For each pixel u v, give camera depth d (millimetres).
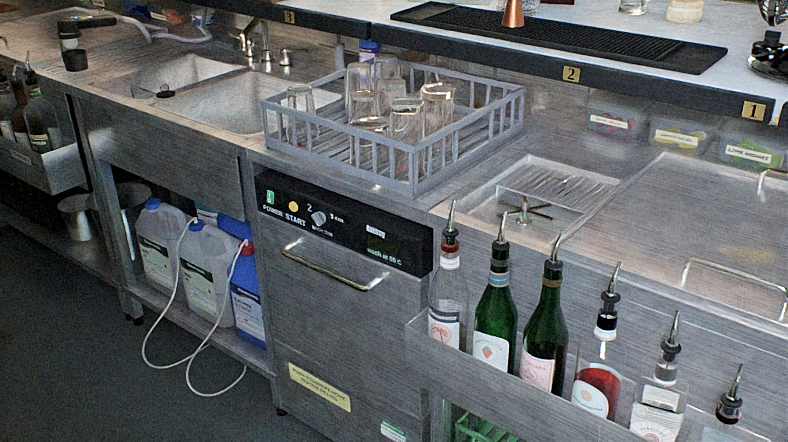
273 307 1791
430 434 1657
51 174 2063
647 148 1567
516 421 1249
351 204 1508
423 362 1342
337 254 1553
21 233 2909
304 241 1608
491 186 1458
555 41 1352
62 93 2038
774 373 1039
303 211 1568
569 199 1460
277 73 2048
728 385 1092
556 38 1368
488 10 1560
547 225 1372
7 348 2288
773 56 1200
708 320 1071
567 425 1178
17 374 2181
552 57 1309
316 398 1835
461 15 1527
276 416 2013
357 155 1419
